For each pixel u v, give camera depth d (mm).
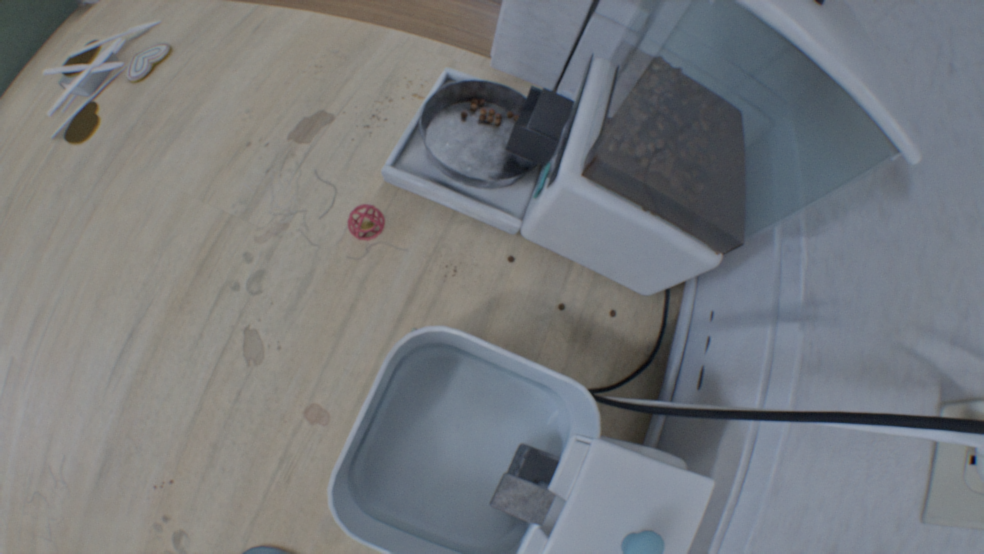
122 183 412
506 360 304
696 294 381
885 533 81
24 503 290
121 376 350
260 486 330
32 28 460
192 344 364
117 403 341
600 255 351
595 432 277
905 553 61
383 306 382
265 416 349
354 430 271
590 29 347
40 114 452
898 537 71
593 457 183
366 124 438
